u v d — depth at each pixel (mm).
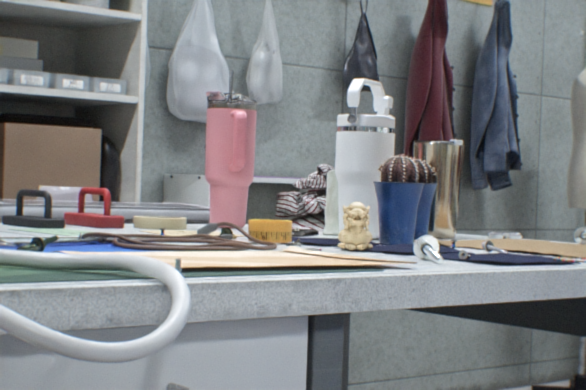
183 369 1000
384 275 1128
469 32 4767
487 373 4928
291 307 1050
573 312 1919
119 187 3332
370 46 4285
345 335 2383
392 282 1134
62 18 3275
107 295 921
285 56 4123
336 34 4280
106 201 1899
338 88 4297
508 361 5018
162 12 3772
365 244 1504
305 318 1090
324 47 4244
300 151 4187
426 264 1308
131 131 3286
